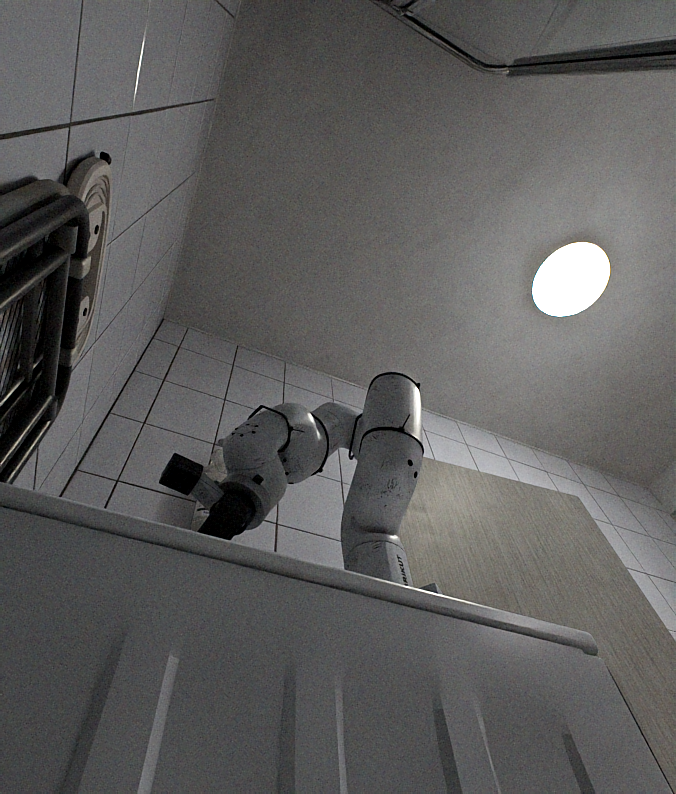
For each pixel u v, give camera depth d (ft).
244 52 4.791
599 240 5.858
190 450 4.543
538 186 5.511
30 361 1.926
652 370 6.887
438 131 5.193
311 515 4.480
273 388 6.012
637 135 5.235
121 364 4.413
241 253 5.897
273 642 0.995
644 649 4.384
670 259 5.997
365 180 5.455
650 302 6.311
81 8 1.652
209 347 6.202
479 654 1.176
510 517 5.378
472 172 5.421
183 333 6.229
